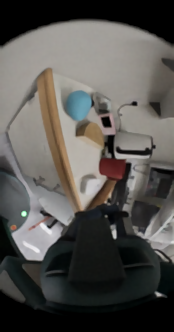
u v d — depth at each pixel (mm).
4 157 542
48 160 283
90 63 102
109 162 343
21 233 660
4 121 299
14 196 468
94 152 322
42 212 897
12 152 601
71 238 55
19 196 502
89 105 162
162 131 509
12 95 138
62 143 173
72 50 54
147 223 794
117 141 397
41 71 96
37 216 869
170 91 157
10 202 439
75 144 230
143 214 772
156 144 586
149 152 298
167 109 258
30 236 755
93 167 330
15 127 343
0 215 356
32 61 54
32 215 812
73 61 89
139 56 53
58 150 187
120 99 416
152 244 1182
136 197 934
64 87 156
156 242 1009
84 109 161
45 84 115
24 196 537
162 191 622
